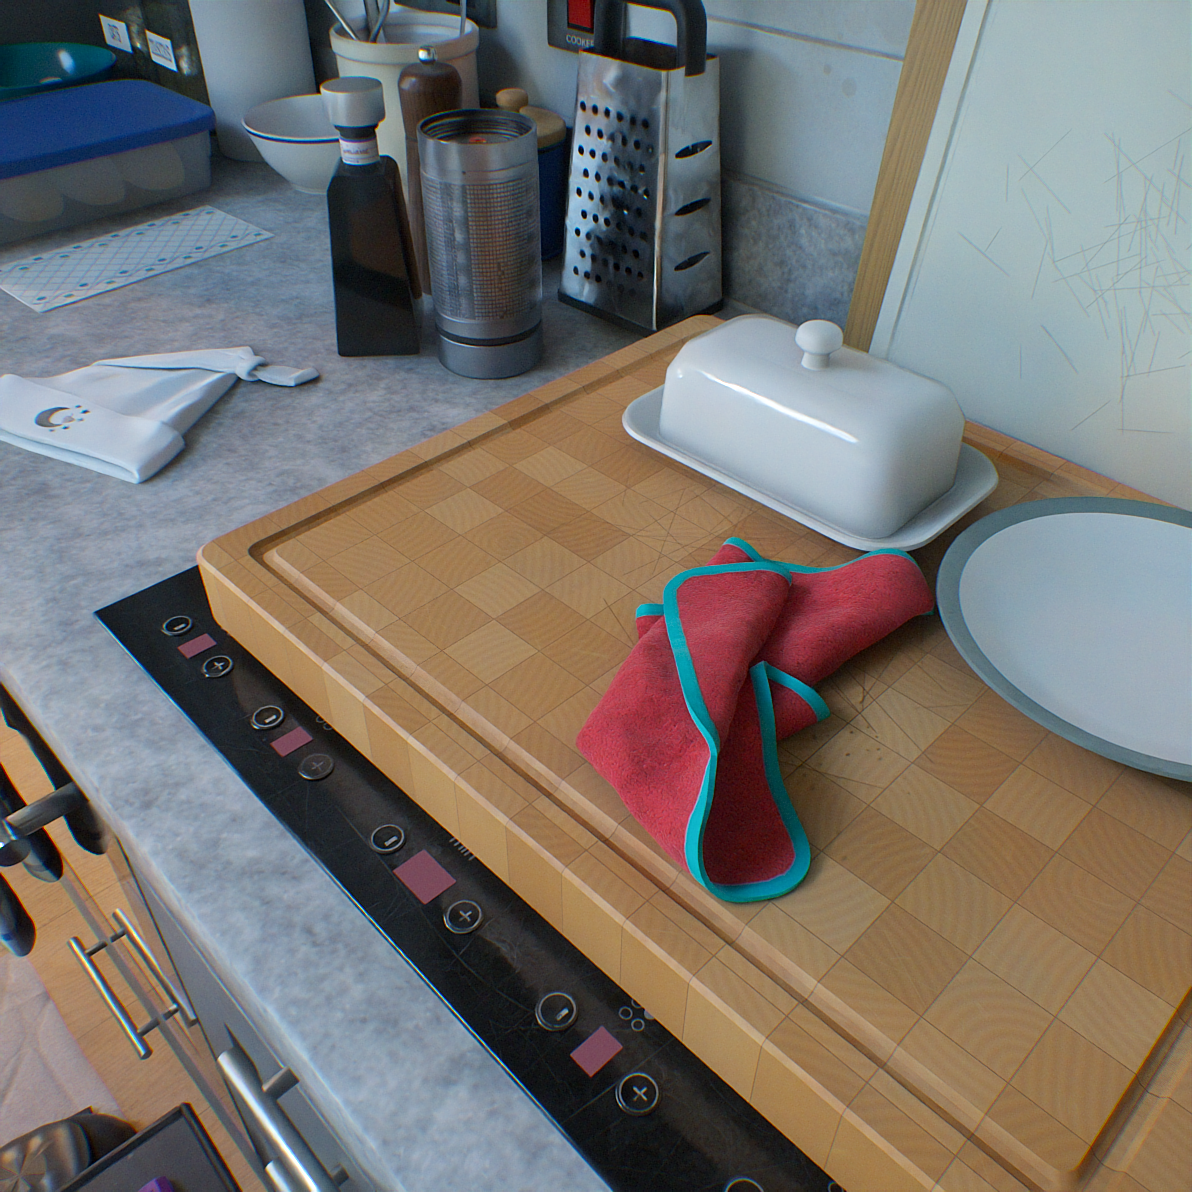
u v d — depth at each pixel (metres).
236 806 0.472
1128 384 0.607
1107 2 0.559
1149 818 0.400
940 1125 0.313
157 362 0.762
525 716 0.439
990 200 0.632
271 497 0.656
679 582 0.478
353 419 0.727
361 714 0.454
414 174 0.823
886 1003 0.343
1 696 0.814
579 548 0.526
